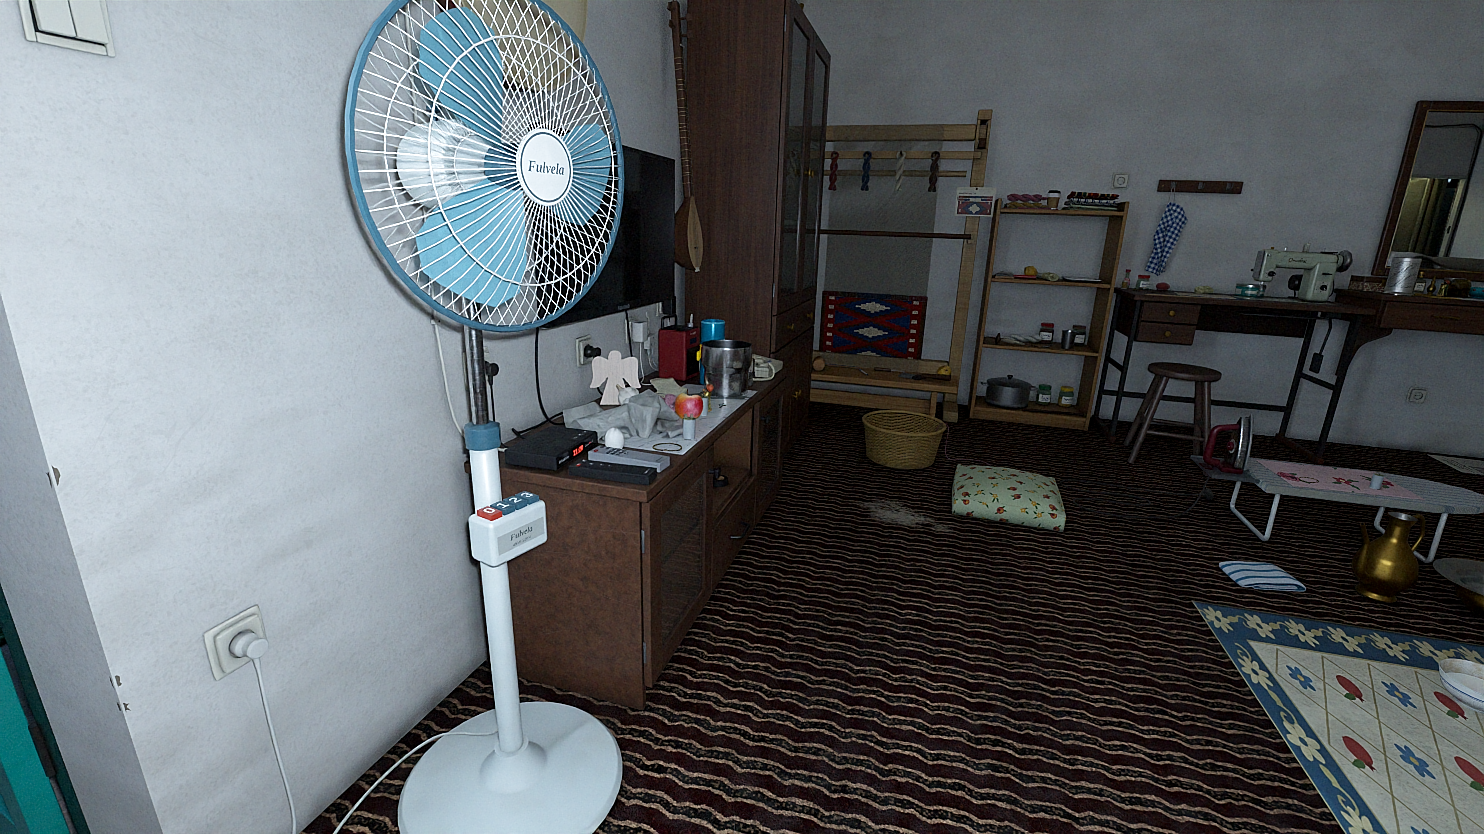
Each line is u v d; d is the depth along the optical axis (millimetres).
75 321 697
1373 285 2989
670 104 2140
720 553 1723
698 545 1646
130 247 740
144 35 726
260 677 920
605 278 1636
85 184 691
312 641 1042
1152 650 1600
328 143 972
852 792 1172
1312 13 2935
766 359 2258
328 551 1056
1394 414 3246
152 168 752
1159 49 3158
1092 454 3070
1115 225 3264
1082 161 3390
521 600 1382
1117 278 3483
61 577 742
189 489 835
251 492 918
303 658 1029
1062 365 3684
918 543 2137
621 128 1842
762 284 2300
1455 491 2114
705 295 2376
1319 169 3083
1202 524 2332
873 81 3597
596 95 1693
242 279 872
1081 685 1469
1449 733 1322
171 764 843
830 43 3612
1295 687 1467
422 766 1168
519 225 829
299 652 1021
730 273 2325
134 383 761
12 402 678
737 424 1981
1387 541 1815
